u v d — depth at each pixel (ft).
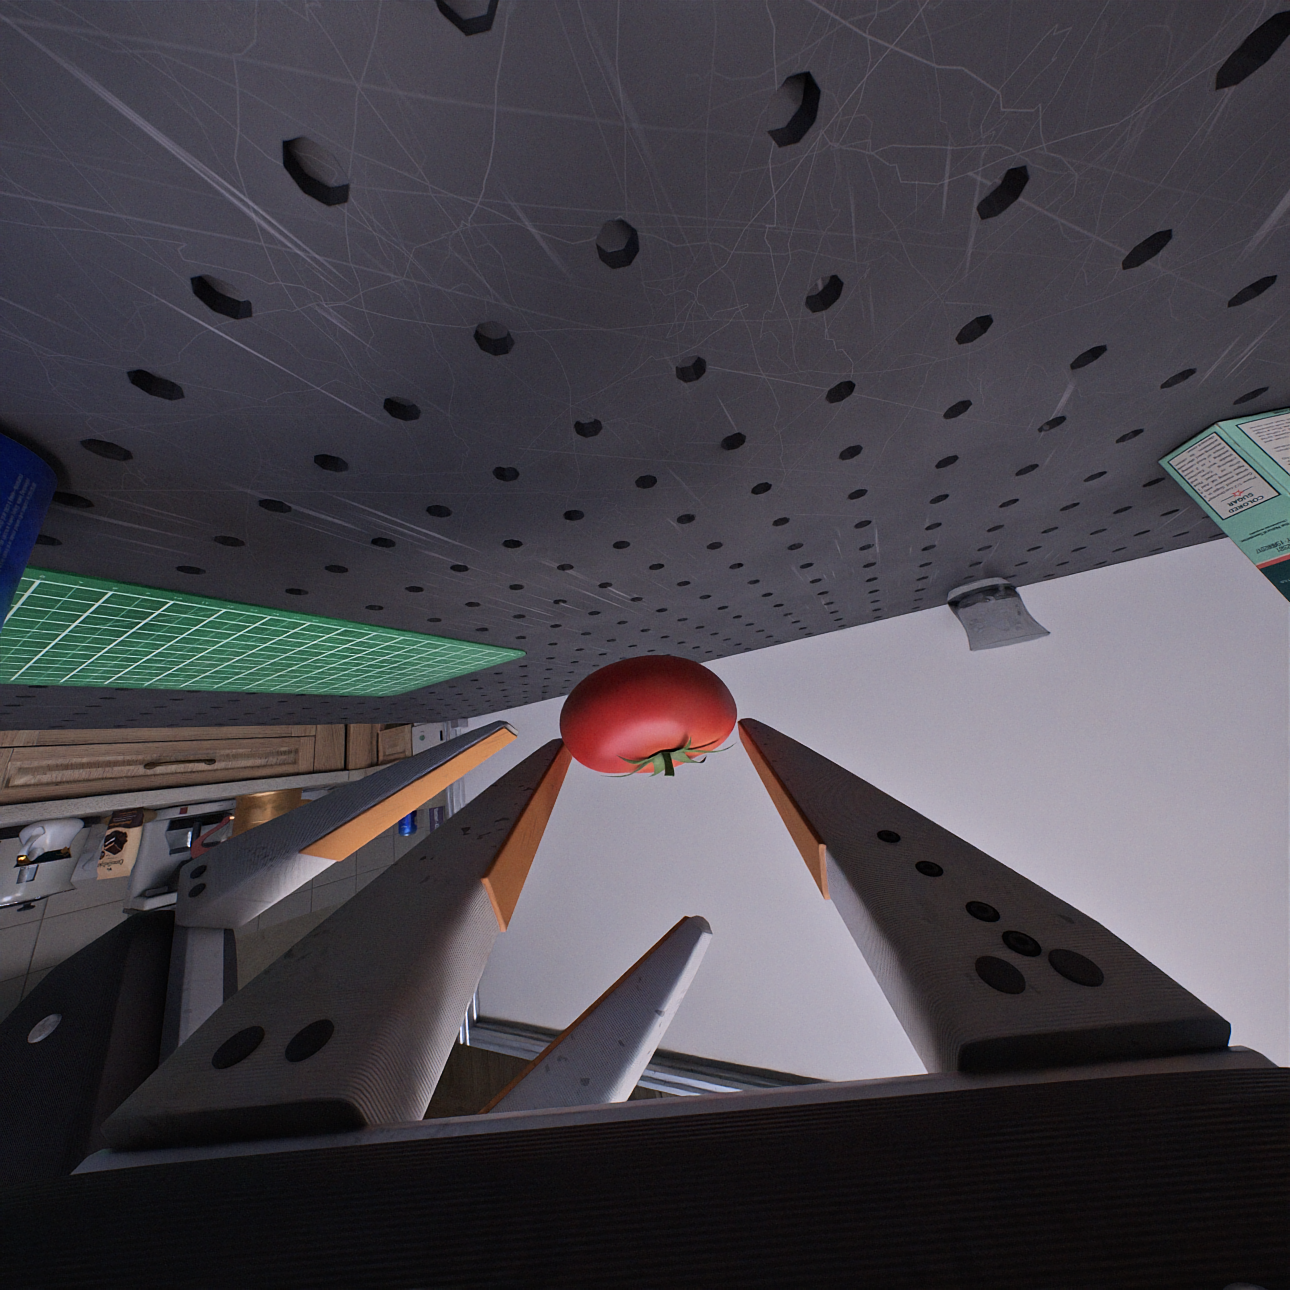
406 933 0.209
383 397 0.522
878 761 2.005
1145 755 1.599
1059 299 0.528
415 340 0.461
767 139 0.346
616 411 0.597
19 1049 0.312
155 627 1.020
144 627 1.012
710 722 0.400
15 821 2.609
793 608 1.703
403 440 0.591
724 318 0.488
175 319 0.408
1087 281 0.510
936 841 0.234
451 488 0.703
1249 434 0.819
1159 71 0.341
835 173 0.374
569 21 0.277
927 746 1.928
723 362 0.545
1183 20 0.316
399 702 2.379
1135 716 1.635
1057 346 0.600
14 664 1.108
